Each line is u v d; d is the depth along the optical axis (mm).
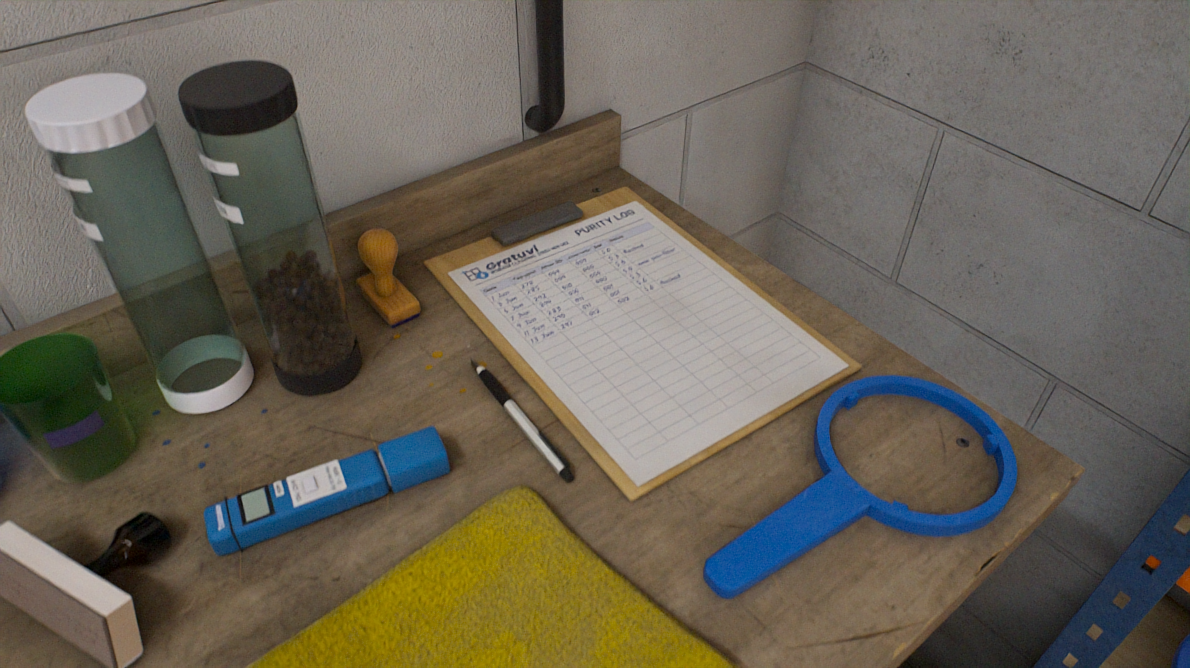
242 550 524
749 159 1066
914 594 509
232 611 495
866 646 484
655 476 569
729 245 779
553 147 808
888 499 563
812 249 1159
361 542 532
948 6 855
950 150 923
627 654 466
